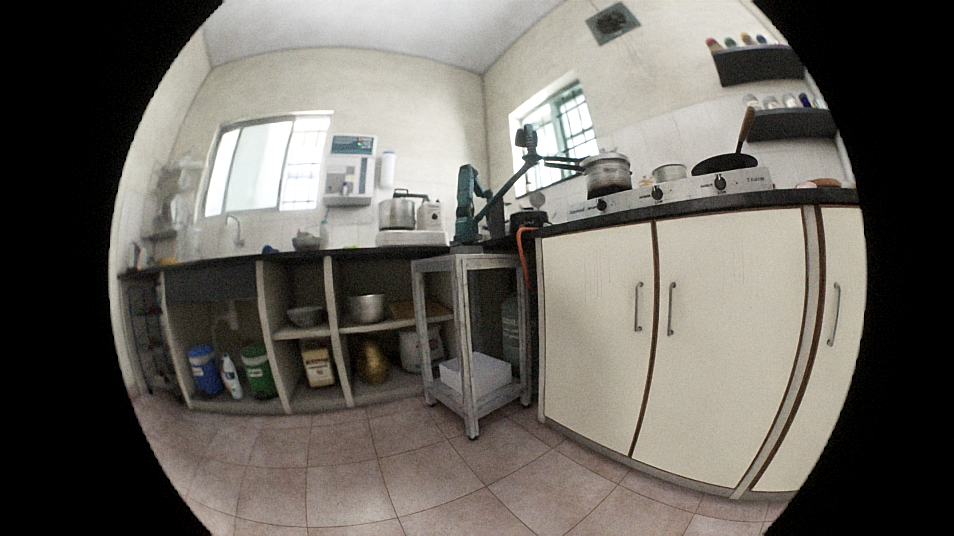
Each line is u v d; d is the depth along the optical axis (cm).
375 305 116.3
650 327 50.4
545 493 49.2
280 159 118.7
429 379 106.5
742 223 28.4
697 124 63.4
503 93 184.9
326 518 29.3
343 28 100.4
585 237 67.3
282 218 120.8
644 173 95.0
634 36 70.1
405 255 138.5
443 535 34.1
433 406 106.1
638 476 45.4
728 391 29.4
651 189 54.6
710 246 36.1
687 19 34.5
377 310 117.1
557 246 77.4
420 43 150.5
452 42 155.8
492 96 200.5
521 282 100.3
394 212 121.2
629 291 55.8
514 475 59.2
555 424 82.6
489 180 216.6
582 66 109.5
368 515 36.5
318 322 113.7
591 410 65.6
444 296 154.2
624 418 54.7
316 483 42.3
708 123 58.3
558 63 125.1
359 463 59.4
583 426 67.9
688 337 41.1
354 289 152.7
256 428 55.9
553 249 79.0
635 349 54.0
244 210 104.6
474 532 35.8
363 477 52.7
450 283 144.0
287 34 71.4
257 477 30.0
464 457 69.7
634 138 95.2
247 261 71.6
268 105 98.5
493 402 88.3
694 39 40.5
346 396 97.1
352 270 152.1
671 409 42.3
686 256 41.7
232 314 82.9
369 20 102.7
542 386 88.8
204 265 54.2
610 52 88.8
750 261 27.5
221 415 48.7
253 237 107.9
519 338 102.9
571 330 73.9
